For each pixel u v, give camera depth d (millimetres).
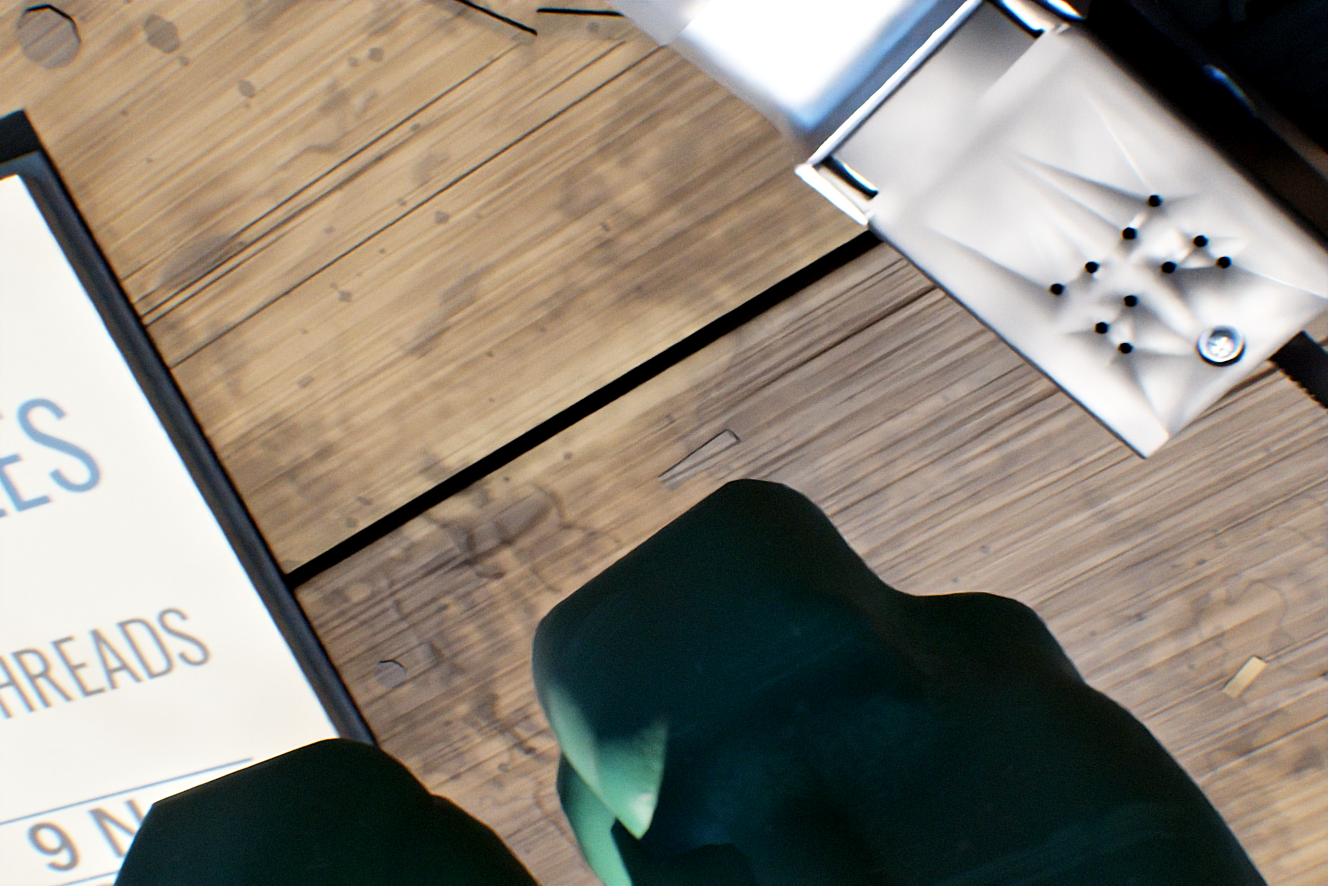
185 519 393
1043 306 320
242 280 381
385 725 418
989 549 383
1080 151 309
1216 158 307
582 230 368
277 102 365
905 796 106
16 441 391
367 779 120
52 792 425
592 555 395
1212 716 392
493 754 418
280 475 397
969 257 318
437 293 377
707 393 378
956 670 111
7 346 382
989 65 305
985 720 107
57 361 382
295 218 374
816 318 368
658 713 108
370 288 378
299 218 374
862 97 308
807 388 374
